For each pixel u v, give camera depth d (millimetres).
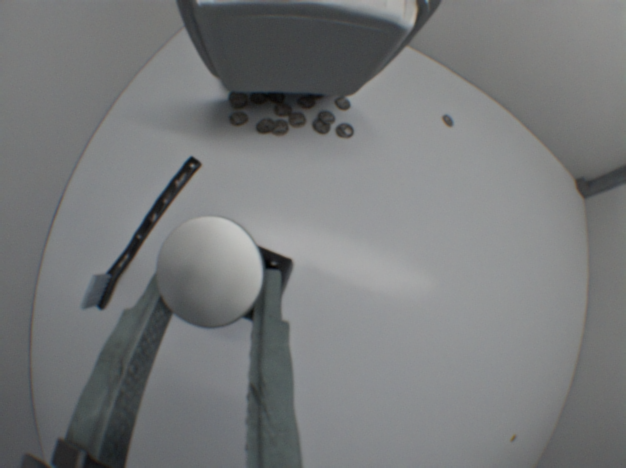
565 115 313
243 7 103
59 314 188
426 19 128
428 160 322
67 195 221
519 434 254
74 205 222
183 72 288
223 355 226
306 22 122
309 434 219
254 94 294
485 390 264
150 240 237
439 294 282
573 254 375
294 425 51
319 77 206
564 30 155
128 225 234
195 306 73
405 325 266
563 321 327
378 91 336
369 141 310
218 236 79
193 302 73
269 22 120
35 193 166
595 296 341
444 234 301
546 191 386
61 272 201
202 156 267
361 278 269
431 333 269
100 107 235
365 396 240
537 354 296
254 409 54
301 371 236
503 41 268
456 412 250
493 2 206
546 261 341
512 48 269
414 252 287
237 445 201
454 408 251
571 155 393
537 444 253
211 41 135
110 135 250
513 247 325
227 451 197
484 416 254
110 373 50
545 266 338
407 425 237
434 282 284
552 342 309
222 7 100
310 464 208
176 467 175
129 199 240
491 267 306
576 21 118
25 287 162
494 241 317
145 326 73
